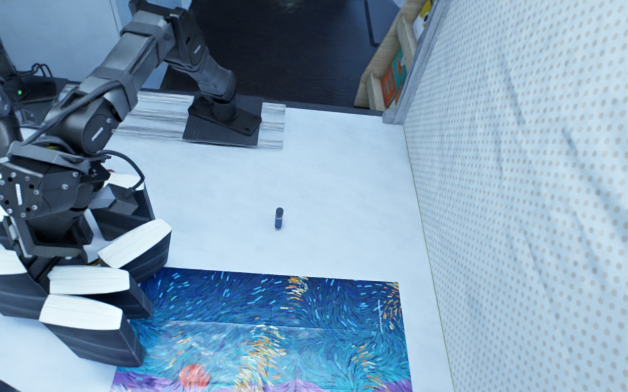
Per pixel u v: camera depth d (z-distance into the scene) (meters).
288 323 0.773
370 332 0.779
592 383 0.429
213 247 0.858
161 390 0.679
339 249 0.888
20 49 1.610
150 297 0.776
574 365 0.455
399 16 1.882
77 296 0.605
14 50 1.615
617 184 0.418
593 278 0.438
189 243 0.858
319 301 0.808
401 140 1.127
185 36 0.653
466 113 0.772
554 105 0.524
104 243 0.837
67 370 0.683
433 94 0.949
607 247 0.424
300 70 2.462
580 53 0.486
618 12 0.436
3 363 0.680
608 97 0.439
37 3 1.461
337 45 2.677
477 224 0.696
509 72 0.636
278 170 1.011
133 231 0.657
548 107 0.536
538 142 0.550
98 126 0.543
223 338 0.743
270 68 2.443
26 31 1.549
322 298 0.812
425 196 0.948
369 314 0.802
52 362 0.688
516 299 0.570
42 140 0.505
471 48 0.773
